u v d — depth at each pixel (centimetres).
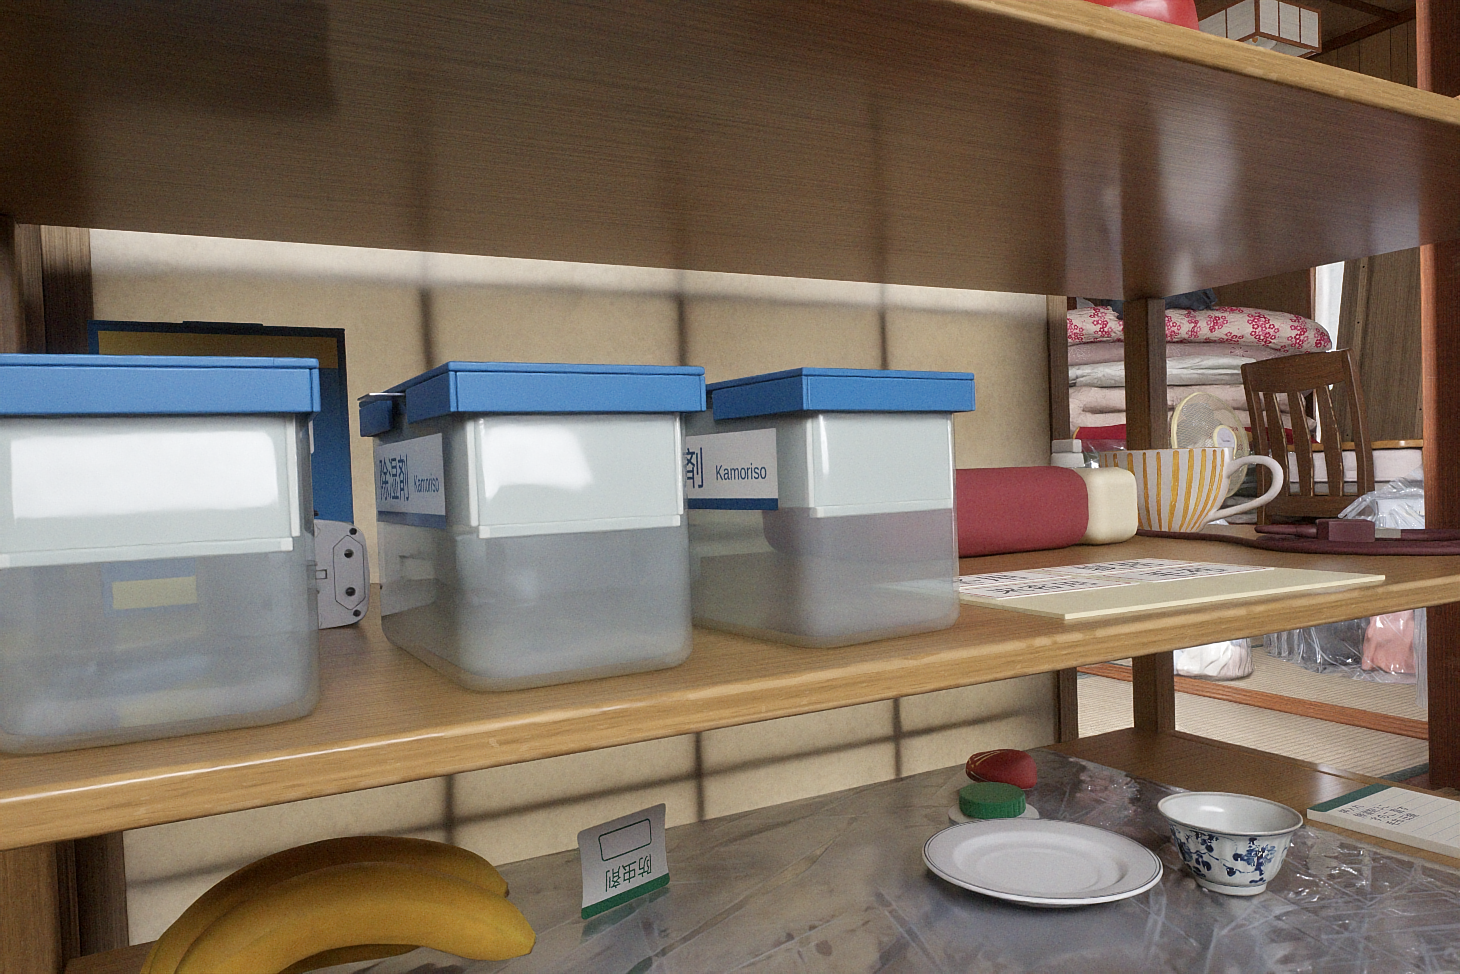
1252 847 61.7
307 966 56.0
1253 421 346.0
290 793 25.6
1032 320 106.5
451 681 33.8
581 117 45.6
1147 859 65.6
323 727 27.9
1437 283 155.3
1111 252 79.7
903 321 98.5
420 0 34.0
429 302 77.1
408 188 55.5
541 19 35.8
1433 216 71.4
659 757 86.5
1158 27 40.7
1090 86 44.1
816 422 36.6
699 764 88.3
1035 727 107.2
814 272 83.3
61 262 65.6
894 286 97.9
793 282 92.5
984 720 103.8
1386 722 196.6
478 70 40.0
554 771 82.0
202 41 36.5
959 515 69.0
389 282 75.7
